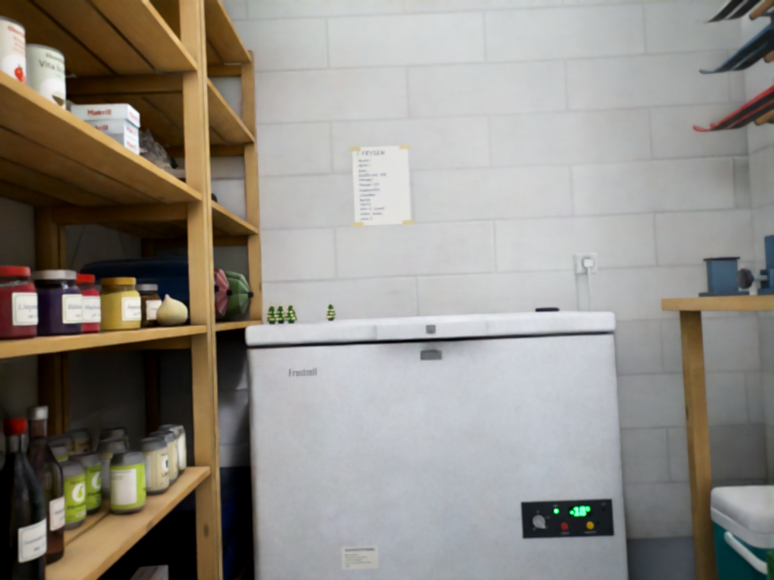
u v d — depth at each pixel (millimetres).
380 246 2568
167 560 1864
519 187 2571
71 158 1278
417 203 2572
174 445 1584
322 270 2567
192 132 1777
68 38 1550
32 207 1778
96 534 1232
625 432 2537
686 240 2558
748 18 2537
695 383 1995
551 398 1898
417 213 2571
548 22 2590
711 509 1931
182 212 1776
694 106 2575
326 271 2567
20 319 973
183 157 2565
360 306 2562
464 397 1901
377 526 1891
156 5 2060
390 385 1904
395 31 2595
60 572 1054
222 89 2594
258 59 2596
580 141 2574
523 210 2568
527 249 2563
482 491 1892
